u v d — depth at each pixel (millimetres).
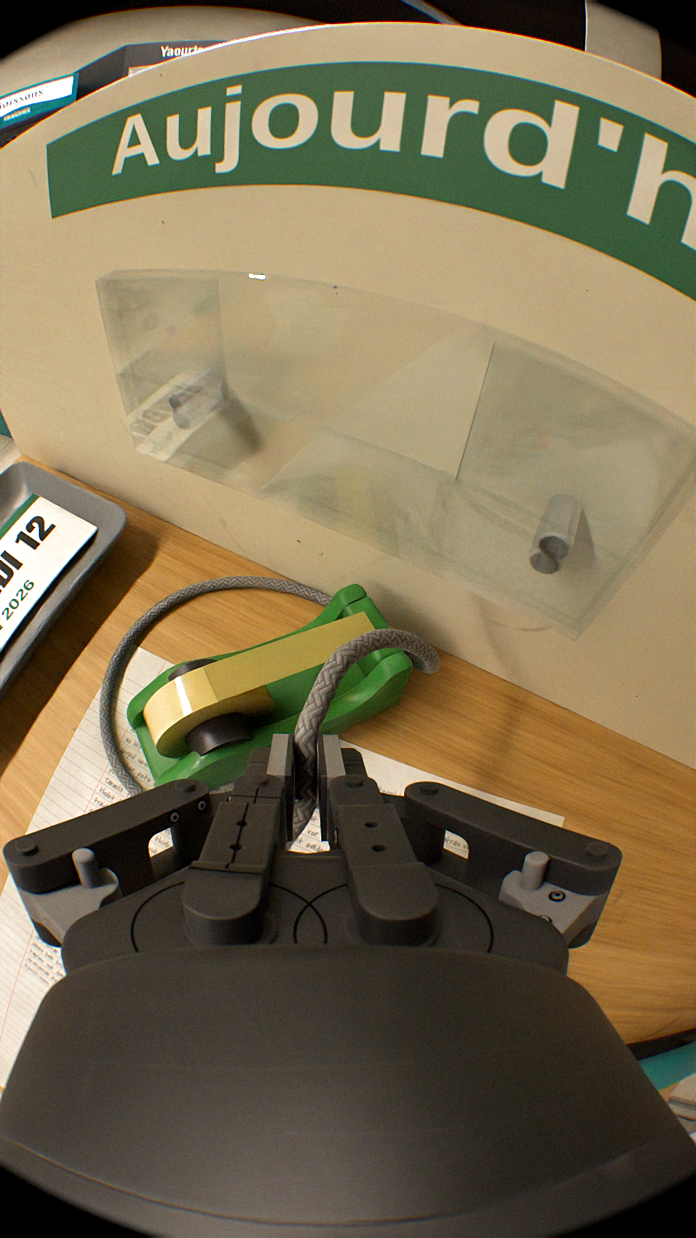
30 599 298
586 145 62
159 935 58
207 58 53
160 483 311
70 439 321
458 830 102
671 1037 153
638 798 264
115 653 286
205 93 73
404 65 54
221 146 99
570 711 295
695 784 267
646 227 76
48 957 183
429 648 219
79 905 66
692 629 187
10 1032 135
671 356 107
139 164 108
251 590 326
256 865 74
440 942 61
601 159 64
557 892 79
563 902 76
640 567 180
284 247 137
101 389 252
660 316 99
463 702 295
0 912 191
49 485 342
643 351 112
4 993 155
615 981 196
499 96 57
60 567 314
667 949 204
